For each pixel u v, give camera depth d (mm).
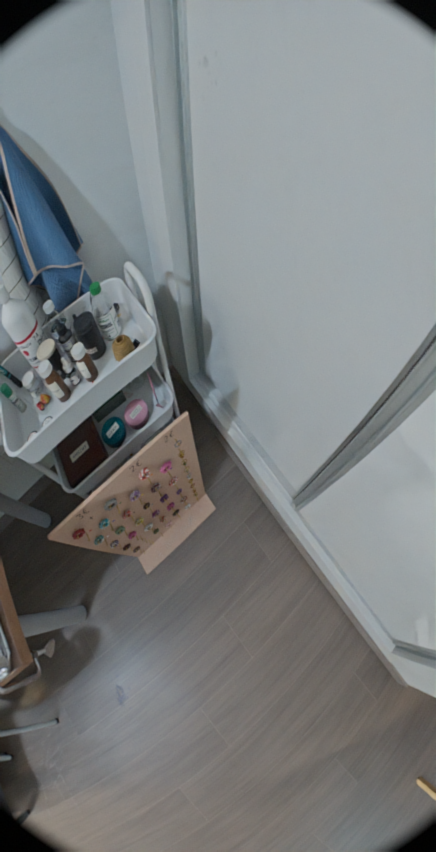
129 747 641
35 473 978
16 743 541
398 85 128
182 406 1277
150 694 749
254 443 1002
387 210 229
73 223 537
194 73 291
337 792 546
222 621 887
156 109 346
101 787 537
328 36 137
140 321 600
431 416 281
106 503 481
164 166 451
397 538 457
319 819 493
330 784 568
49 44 200
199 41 236
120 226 648
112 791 537
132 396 827
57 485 1083
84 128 388
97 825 443
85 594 893
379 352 353
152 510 733
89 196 520
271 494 943
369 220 256
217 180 434
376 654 797
